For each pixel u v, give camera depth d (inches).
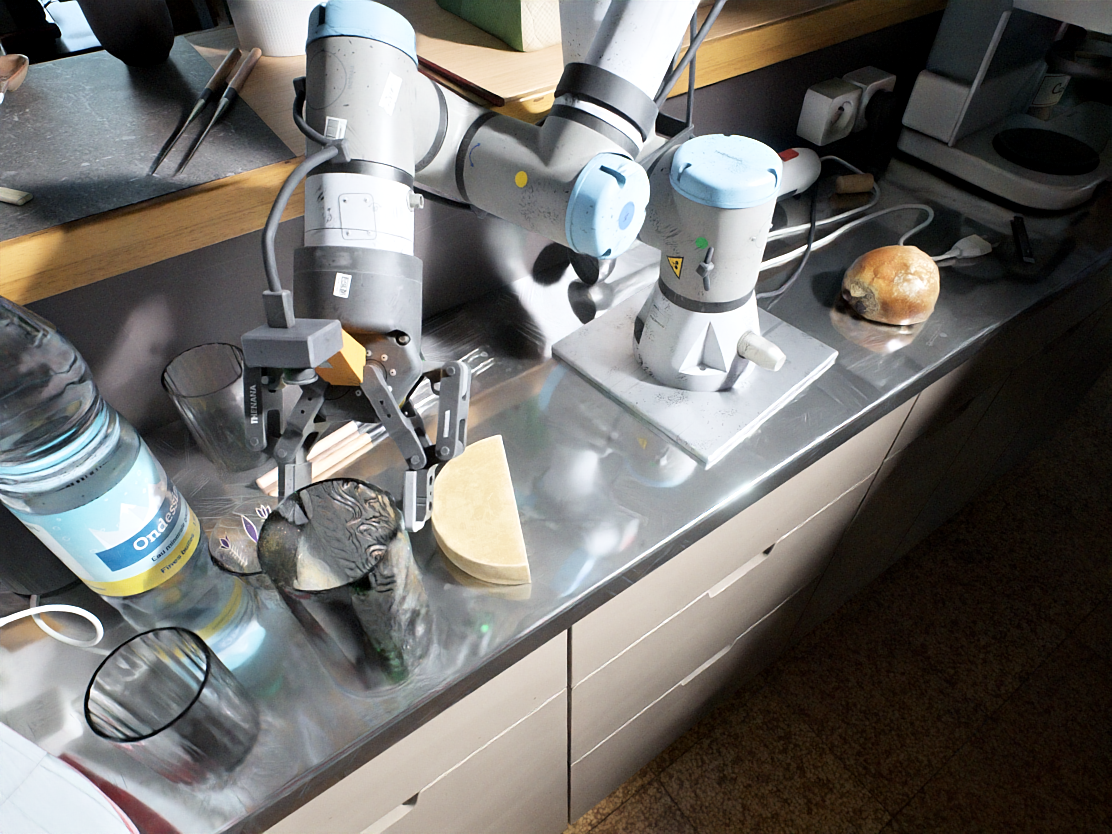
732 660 43.05
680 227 22.72
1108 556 63.05
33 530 16.98
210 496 23.43
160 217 20.62
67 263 19.90
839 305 30.56
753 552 31.28
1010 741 52.18
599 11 19.94
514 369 27.71
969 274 32.15
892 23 35.47
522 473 24.15
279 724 18.41
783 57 32.24
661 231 23.29
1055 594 60.46
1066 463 70.40
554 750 31.80
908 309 28.64
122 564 18.28
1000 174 35.76
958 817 48.72
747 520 27.98
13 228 19.38
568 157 16.34
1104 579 61.46
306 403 16.28
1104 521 65.64
